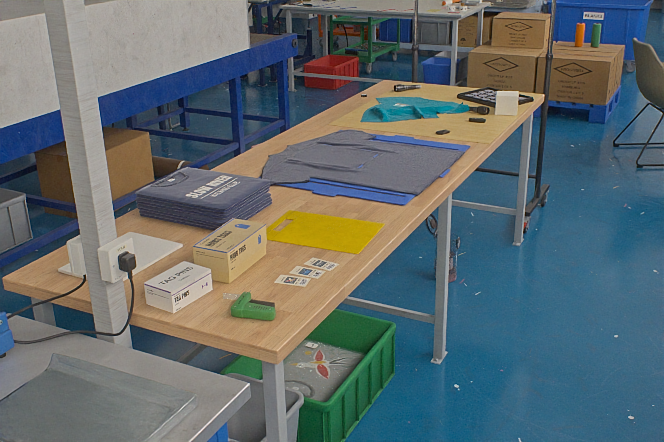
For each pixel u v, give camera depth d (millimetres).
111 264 1822
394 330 3033
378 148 3161
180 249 2341
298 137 3391
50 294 2118
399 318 3562
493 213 4693
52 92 3820
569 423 2838
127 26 4215
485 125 3496
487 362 3216
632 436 2764
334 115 3715
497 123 3522
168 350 3352
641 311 3575
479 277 3922
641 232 4391
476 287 3824
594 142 5957
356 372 2746
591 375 3115
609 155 5661
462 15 6652
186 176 2671
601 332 3414
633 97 7202
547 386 3052
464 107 3709
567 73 6417
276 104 7238
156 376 1758
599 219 4575
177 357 3299
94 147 1762
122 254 1841
